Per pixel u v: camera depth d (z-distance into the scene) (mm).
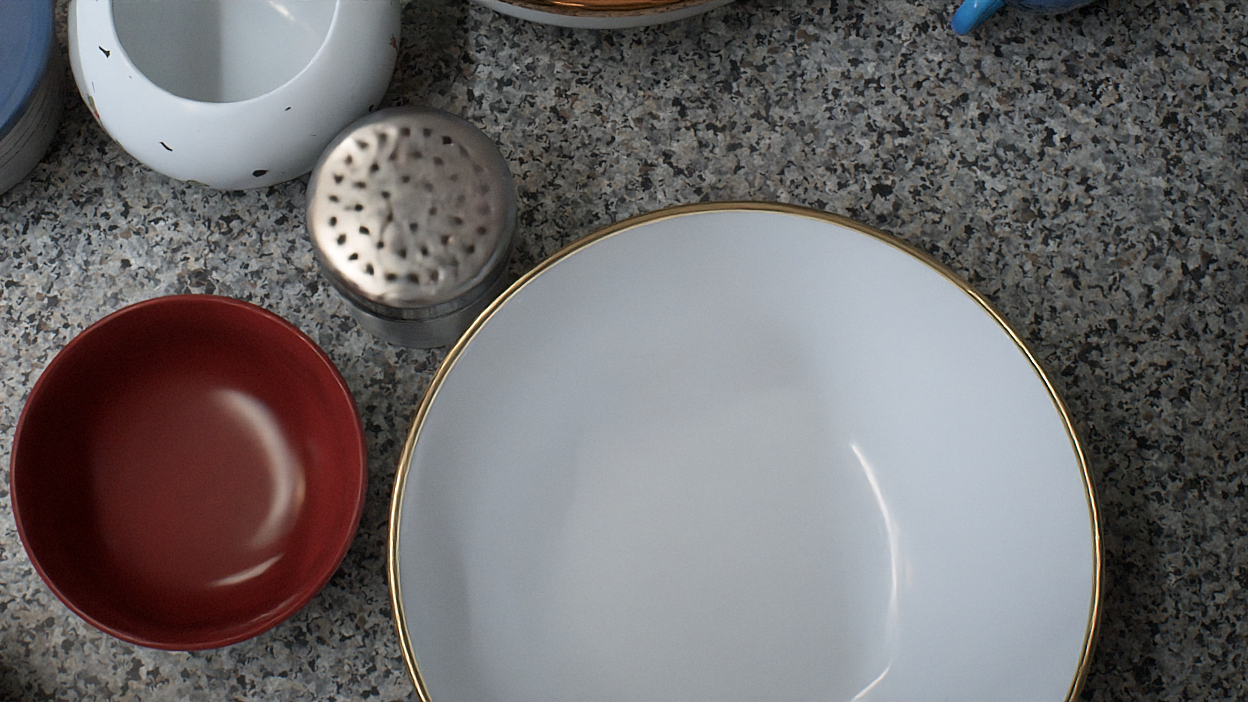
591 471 748
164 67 804
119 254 789
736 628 729
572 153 800
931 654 715
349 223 696
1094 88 806
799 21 817
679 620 730
